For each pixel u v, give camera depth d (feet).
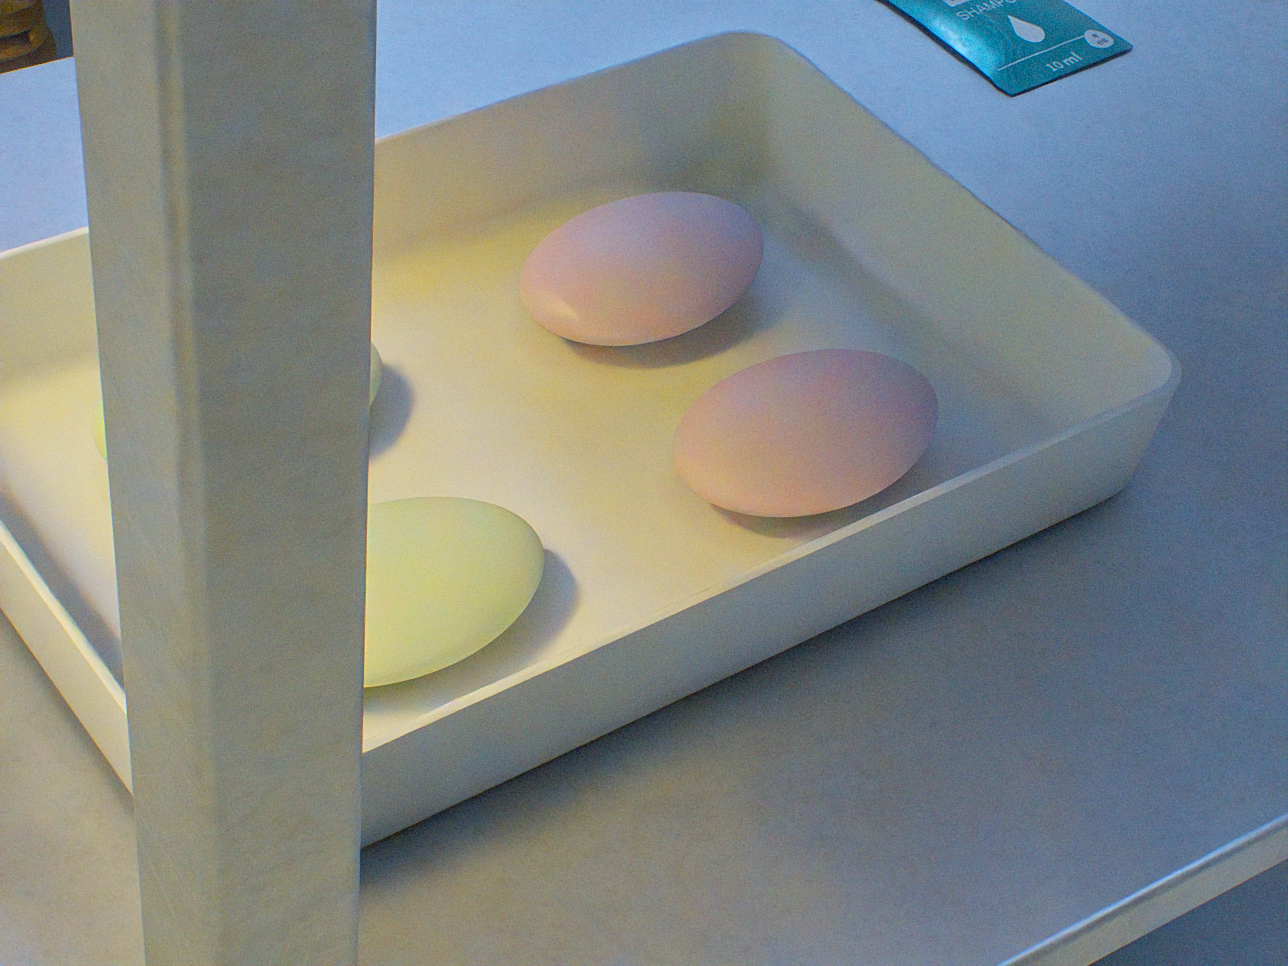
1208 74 2.813
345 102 0.947
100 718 1.845
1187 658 2.111
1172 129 2.722
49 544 2.069
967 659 2.085
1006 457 2.059
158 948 1.335
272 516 1.072
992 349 2.364
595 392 2.282
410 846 1.879
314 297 1.003
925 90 2.734
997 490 2.079
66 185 2.455
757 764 1.974
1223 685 2.091
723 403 2.158
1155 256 2.542
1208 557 2.208
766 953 1.837
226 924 1.245
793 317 2.394
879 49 2.788
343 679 1.173
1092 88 2.769
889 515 1.994
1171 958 3.183
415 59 2.683
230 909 1.239
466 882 1.859
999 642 2.103
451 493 2.162
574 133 2.454
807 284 2.436
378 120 2.591
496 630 1.975
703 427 2.141
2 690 1.957
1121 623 2.135
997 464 2.051
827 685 2.046
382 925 1.822
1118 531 2.223
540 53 2.716
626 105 2.476
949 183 2.354
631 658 1.898
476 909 1.841
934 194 2.376
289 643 1.133
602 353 2.326
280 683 1.148
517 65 2.694
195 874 1.220
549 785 1.937
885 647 2.086
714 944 1.838
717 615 1.934
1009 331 2.343
